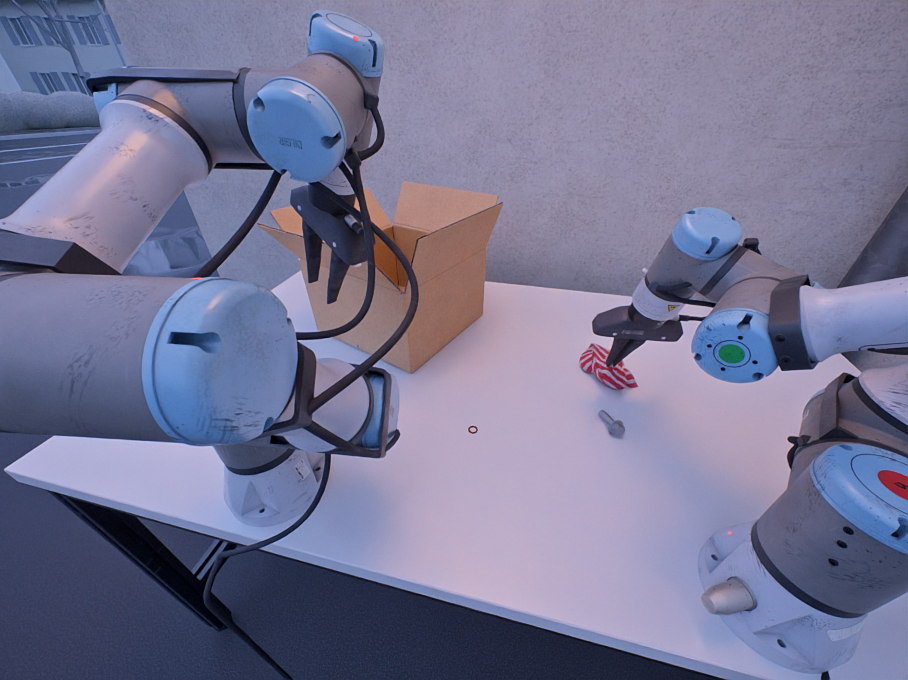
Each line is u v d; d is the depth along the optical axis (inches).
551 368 27.54
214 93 9.57
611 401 24.58
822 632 12.07
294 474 17.12
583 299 37.04
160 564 28.28
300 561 18.32
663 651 13.54
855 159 30.51
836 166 31.07
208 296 5.37
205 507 18.06
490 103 34.75
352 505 18.20
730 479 19.59
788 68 28.44
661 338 21.00
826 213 33.11
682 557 16.24
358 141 13.51
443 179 39.92
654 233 37.69
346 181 14.56
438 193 32.23
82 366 4.94
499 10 30.76
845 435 12.68
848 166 30.87
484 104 34.92
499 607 14.76
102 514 23.34
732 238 14.17
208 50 38.38
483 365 27.79
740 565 13.82
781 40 27.69
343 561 16.01
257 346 6.17
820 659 12.37
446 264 25.43
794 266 36.20
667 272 16.28
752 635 13.30
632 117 32.64
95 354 4.94
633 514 17.91
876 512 9.78
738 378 11.58
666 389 25.64
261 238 50.75
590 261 41.03
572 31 30.36
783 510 12.43
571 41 30.74
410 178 40.76
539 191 38.15
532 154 36.34
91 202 7.76
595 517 17.76
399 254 12.13
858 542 10.24
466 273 28.78
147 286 5.54
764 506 18.30
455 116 36.12
